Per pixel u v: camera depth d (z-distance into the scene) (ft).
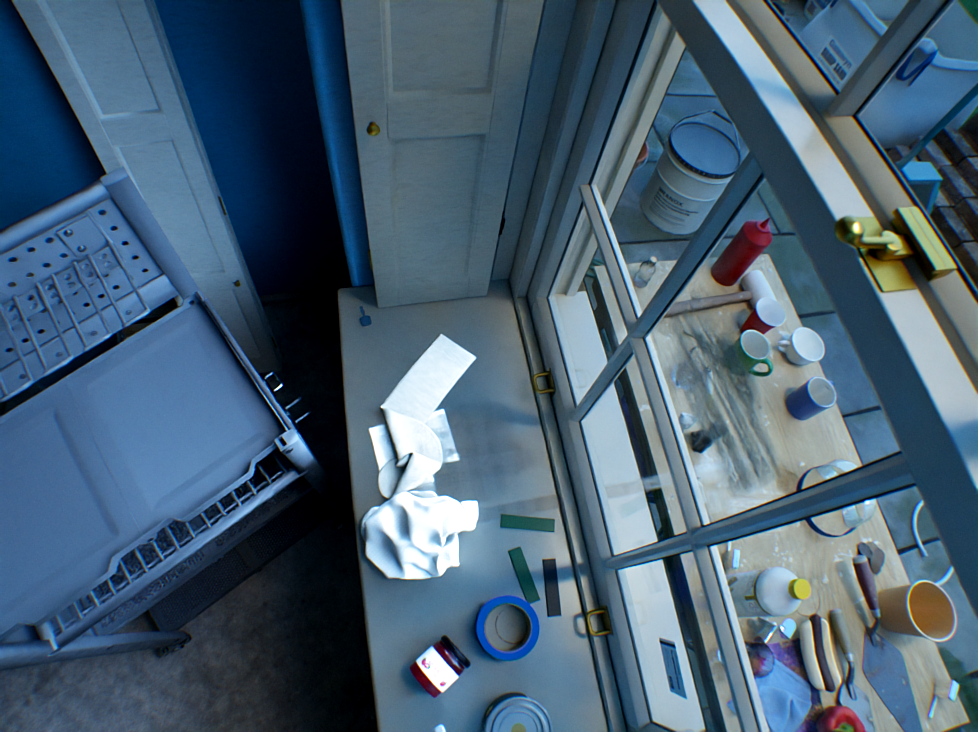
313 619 5.152
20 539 2.746
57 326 2.451
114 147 3.663
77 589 2.656
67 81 3.204
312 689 4.846
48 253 2.533
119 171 2.525
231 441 3.168
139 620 4.922
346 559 5.465
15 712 4.421
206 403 3.258
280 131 4.408
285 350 6.481
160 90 3.412
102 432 3.071
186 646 4.875
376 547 2.918
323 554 5.461
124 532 2.827
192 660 4.824
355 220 3.193
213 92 3.922
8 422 3.022
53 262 2.590
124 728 4.476
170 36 3.441
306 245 5.834
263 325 5.624
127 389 3.233
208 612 5.050
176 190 4.112
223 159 4.536
